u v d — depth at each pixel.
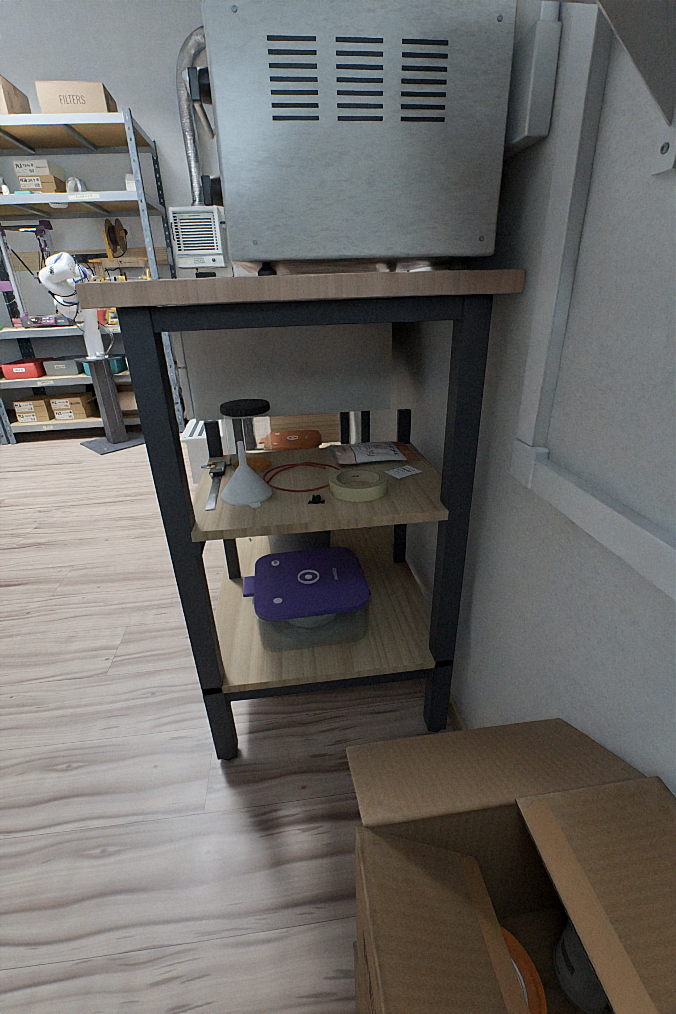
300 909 0.689
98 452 2.791
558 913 0.471
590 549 0.484
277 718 1.012
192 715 1.025
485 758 0.449
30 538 1.822
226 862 0.751
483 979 0.313
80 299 0.508
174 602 1.410
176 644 1.238
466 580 0.855
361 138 0.481
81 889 0.718
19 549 1.742
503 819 0.384
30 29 2.616
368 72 0.457
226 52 0.436
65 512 2.038
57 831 0.801
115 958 0.638
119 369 3.002
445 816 0.371
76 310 2.546
